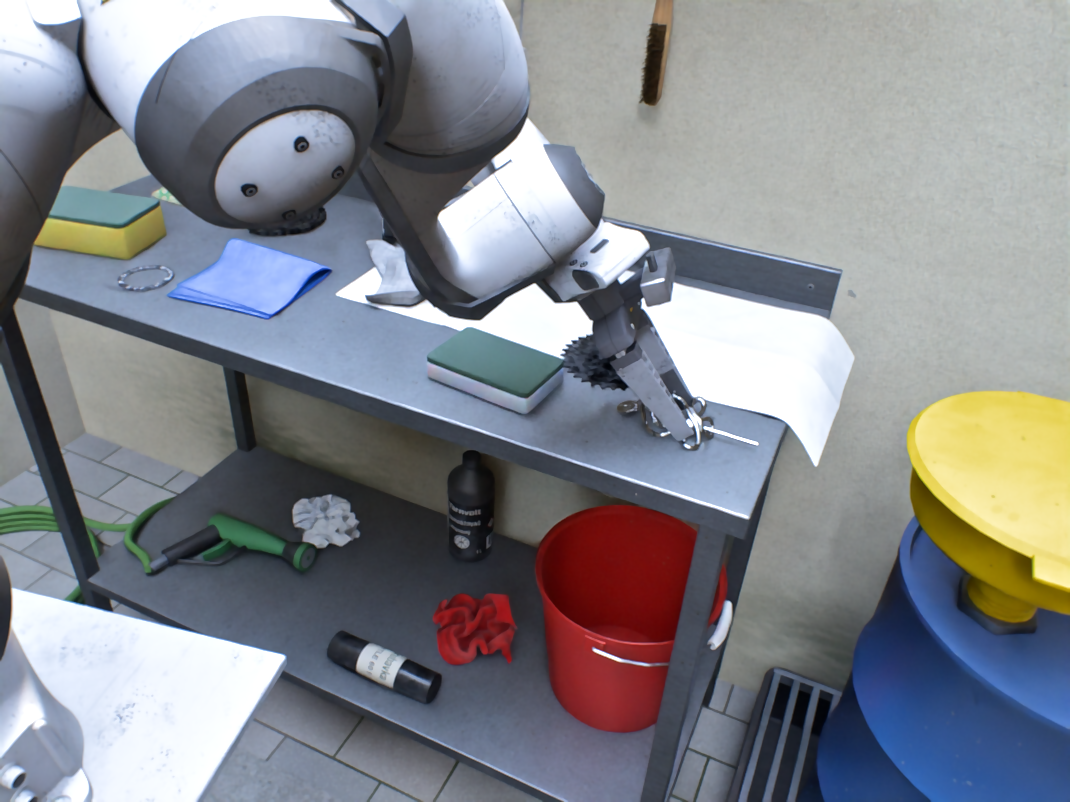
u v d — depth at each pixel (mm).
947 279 1160
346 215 1397
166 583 1567
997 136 1052
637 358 861
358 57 390
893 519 1380
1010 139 1048
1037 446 858
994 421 896
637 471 888
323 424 1859
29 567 1882
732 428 960
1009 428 883
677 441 935
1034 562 741
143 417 2135
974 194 1095
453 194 598
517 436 927
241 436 1871
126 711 729
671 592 1446
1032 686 868
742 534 850
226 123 349
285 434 1931
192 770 688
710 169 1222
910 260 1168
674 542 1411
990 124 1049
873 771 1042
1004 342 1170
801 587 1528
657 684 1277
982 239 1117
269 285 1157
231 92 345
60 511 1474
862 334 1248
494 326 1121
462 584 1602
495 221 727
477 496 1557
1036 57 997
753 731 1474
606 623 1530
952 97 1052
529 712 1382
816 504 1427
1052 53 989
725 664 1705
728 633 1561
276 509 1745
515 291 767
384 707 1376
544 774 1295
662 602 1468
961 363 1209
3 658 602
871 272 1198
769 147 1172
